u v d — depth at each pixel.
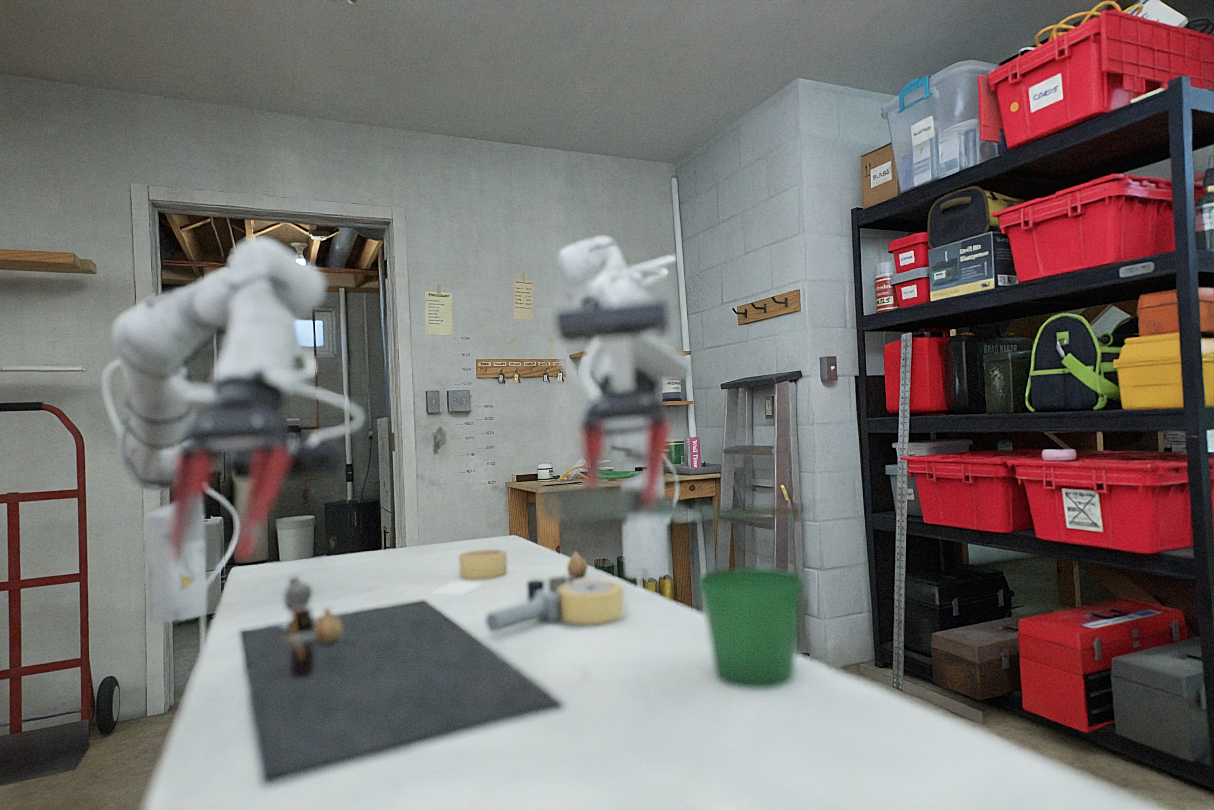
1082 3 2.655
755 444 3.435
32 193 2.844
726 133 3.573
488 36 2.649
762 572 0.989
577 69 2.918
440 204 3.484
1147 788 2.063
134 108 2.990
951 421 2.690
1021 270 2.417
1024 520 2.517
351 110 3.206
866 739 0.739
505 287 3.602
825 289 3.110
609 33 2.664
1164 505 2.085
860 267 3.110
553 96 3.145
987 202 2.541
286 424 6.488
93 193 2.922
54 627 2.823
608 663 0.998
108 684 2.758
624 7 2.505
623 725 0.795
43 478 2.824
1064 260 2.293
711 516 0.794
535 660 1.025
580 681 0.934
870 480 3.091
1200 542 1.993
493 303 3.574
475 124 3.398
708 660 0.992
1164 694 2.064
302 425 6.541
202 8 2.430
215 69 2.822
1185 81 2.009
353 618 1.291
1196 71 2.286
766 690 0.877
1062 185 2.756
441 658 1.041
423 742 0.773
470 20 2.544
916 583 2.937
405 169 3.422
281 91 3.012
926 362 2.856
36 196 2.849
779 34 2.731
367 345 6.781
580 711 0.838
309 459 0.889
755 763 0.697
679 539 3.892
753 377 3.344
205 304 0.951
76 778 2.429
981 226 2.578
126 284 2.954
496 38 2.665
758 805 0.623
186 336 1.077
